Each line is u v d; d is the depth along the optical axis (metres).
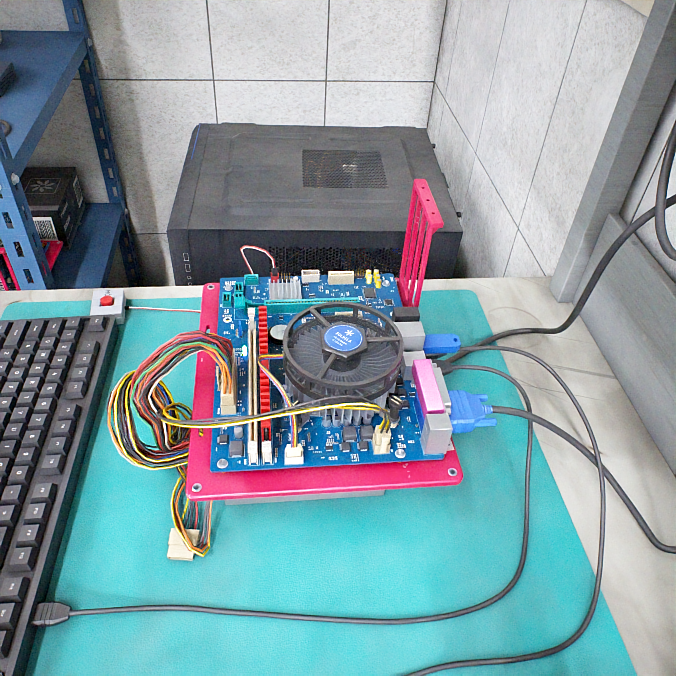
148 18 1.253
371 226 0.977
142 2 1.232
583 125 0.761
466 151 1.200
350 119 1.444
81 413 0.575
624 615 0.480
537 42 0.878
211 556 0.498
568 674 0.445
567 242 0.727
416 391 0.506
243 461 0.449
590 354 0.694
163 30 1.271
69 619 0.457
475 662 0.444
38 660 0.436
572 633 0.466
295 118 1.429
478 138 1.131
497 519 0.534
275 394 0.497
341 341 0.459
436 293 0.759
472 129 1.162
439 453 0.462
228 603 0.471
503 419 0.616
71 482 0.525
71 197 1.394
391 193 1.041
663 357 0.585
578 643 0.461
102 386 0.618
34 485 0.519
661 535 0.532
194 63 1.322
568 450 0.594
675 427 0.572
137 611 0.464
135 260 1.634
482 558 0.507
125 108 1.374
